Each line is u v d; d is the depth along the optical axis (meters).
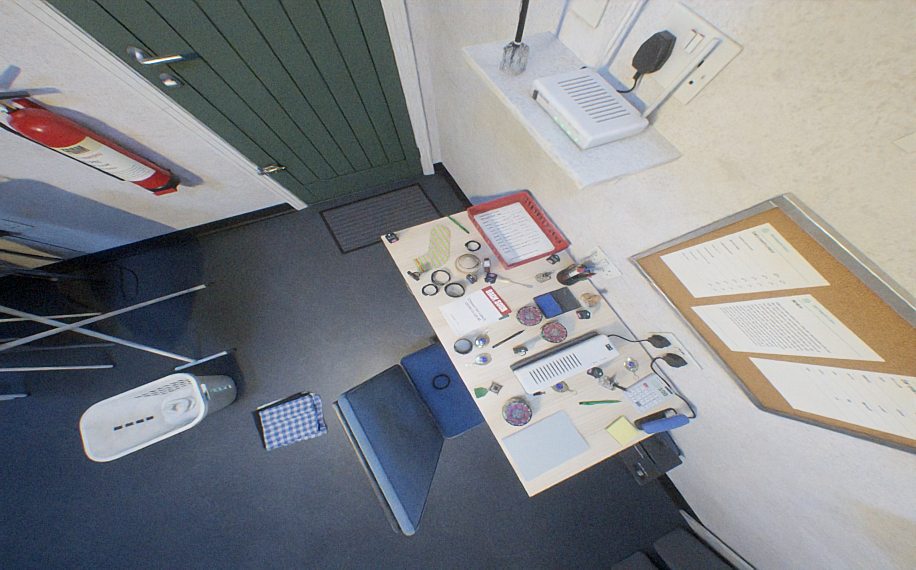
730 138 0.376
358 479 1.268
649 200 0.546
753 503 0.784
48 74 0.769
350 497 1.243
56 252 1.388
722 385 0.642
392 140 1.483
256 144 1.209
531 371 0.726
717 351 0.588
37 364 1.366
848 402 0.415
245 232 1.672
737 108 0.353
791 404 0.500
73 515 1.173
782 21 0.285
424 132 1.485
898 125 0.258
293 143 1.278
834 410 0.439
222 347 1.437
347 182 1.677
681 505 1.285
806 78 0.291
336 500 1.237
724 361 0.585
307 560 1.160
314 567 1.154
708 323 0.568
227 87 0.961
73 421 1.291
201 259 1.599
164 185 1.107
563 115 0.419
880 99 0.259
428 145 1.596
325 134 1.293
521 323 0.807
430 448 0.786
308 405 1.340
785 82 0.305
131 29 0.746
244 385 1.380
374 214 1.756
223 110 1.029
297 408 1.333
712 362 0.631
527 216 0.970
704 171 0.428
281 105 1.094
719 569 1.042
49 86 0.793
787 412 0.517
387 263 1.648
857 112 0.274
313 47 0.939
